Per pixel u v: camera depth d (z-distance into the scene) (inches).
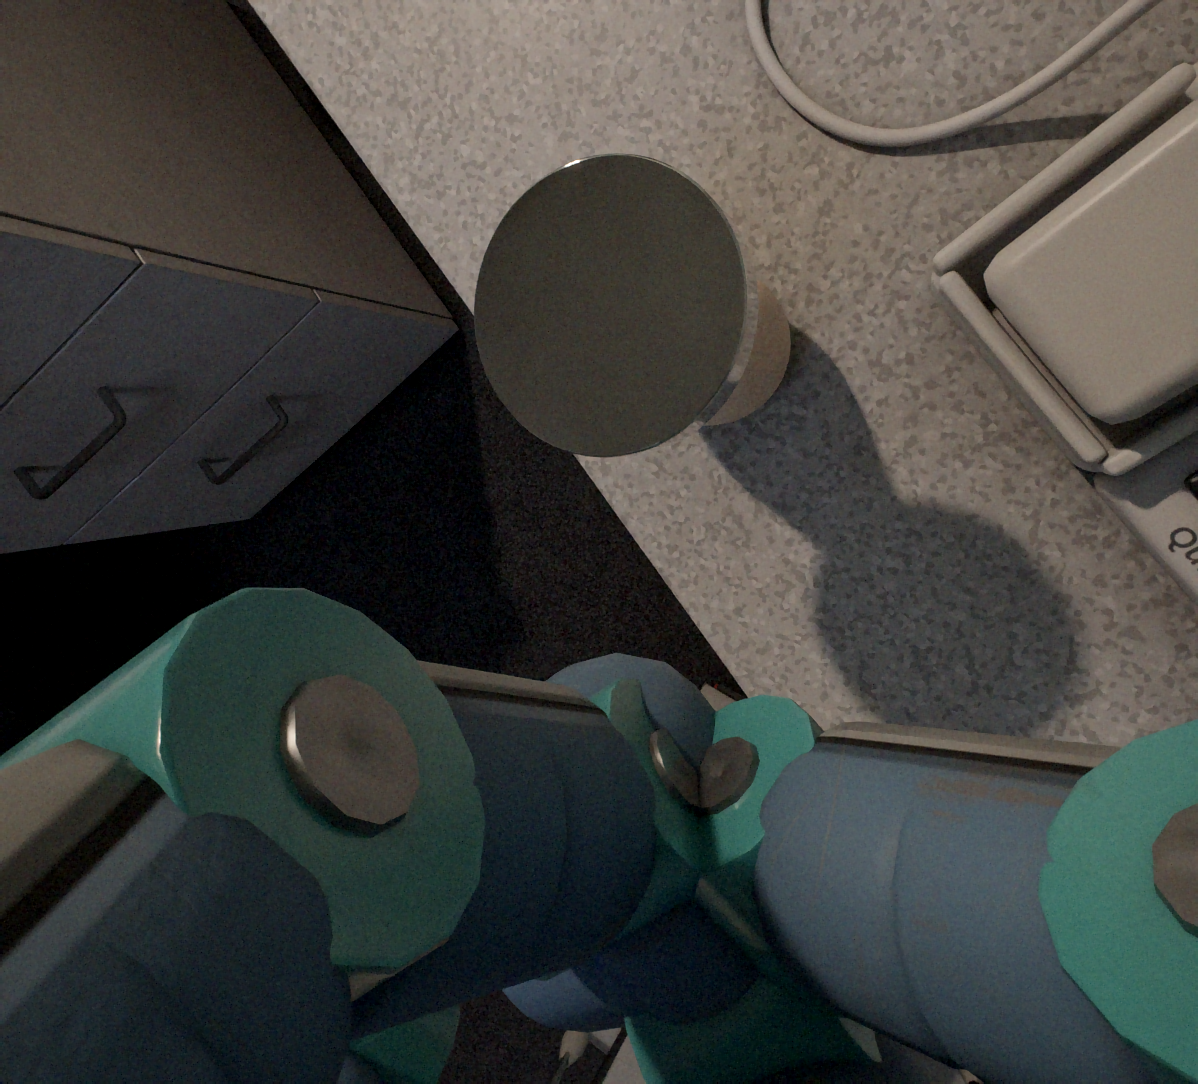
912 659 10.46
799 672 10.89
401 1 11.71
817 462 10.58
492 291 7.39
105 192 31.45
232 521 56.65
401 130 11.89
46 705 62.56
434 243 11.90
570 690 2.17
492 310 7.41
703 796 2.23
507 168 11.47
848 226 10.24
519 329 7.33
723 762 2.29
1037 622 10.02
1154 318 7.54
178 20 45.47
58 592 61.38
